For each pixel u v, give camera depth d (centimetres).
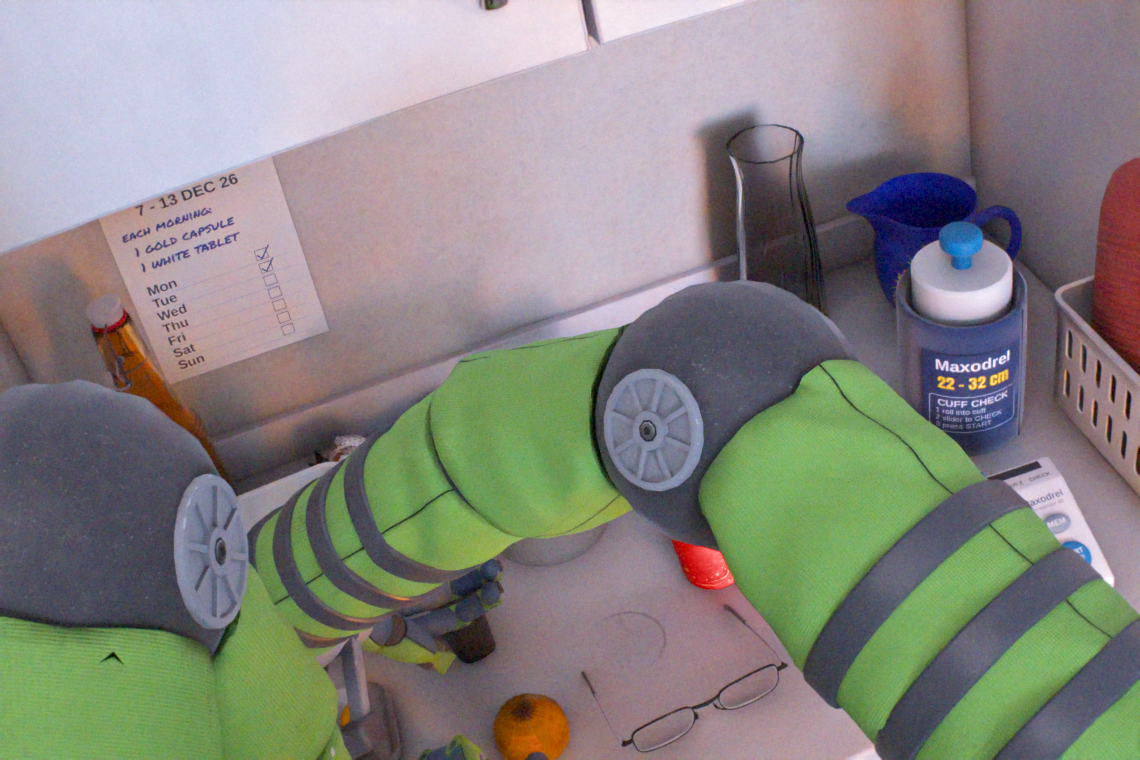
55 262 109.5
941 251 108.3
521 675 104.0
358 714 80.3
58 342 113.9
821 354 48.9
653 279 130.5
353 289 120.7
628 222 125.9
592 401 52.0
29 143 65.2
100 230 109.3
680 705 99.2
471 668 105.4
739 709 97.9
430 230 119.7
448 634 104.8
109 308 102.7
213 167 69.5
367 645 87.1
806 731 95.3
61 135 65.6
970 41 125.3
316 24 66.8
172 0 63.5
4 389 105.3
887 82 125.7
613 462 50.7
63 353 114.6
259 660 42.0
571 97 116.5
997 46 120.7
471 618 97.3
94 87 64.7
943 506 44.1
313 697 46.3
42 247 108.3
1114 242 99.0
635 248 127.8
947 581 42.9
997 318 104.7
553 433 53.1
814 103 124.6
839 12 119.7
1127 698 40.1
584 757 97.1
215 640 38.4
